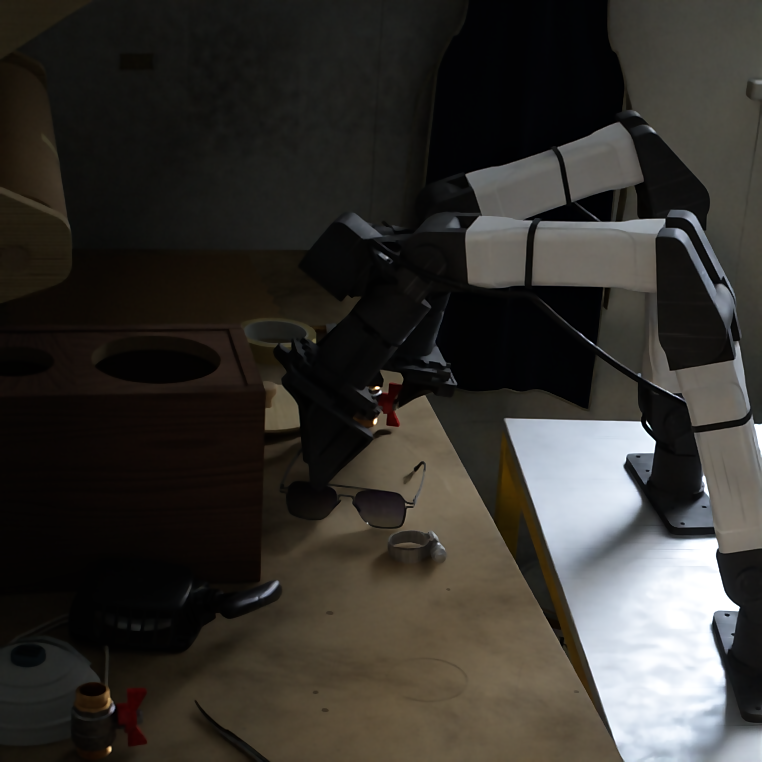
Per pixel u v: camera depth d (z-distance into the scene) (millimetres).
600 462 2226
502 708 1590
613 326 2868
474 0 2489
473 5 2491
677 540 2066
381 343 1700
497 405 2862
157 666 1575
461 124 2577
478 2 2496
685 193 1941
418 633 1684
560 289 2768
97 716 1421
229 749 1480
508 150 2607
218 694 1549
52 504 1620
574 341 2810
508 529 2353
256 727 1513
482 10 2507
